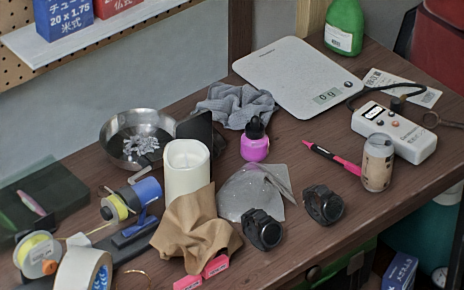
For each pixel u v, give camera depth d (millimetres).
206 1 2298
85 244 1847
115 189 2052
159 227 1903
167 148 1901
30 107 2136
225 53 2420
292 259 1928
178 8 2089
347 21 2295
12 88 2082
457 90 2551
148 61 2279
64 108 2195
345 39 2322
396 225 2880
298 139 2157
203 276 1895
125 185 1882
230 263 1920
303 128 2181
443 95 2259
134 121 2162
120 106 2294
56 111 2185
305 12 2393
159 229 1899
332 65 2299
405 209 2130
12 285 1880
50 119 2186
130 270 1902
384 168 2007
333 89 2241
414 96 2254
